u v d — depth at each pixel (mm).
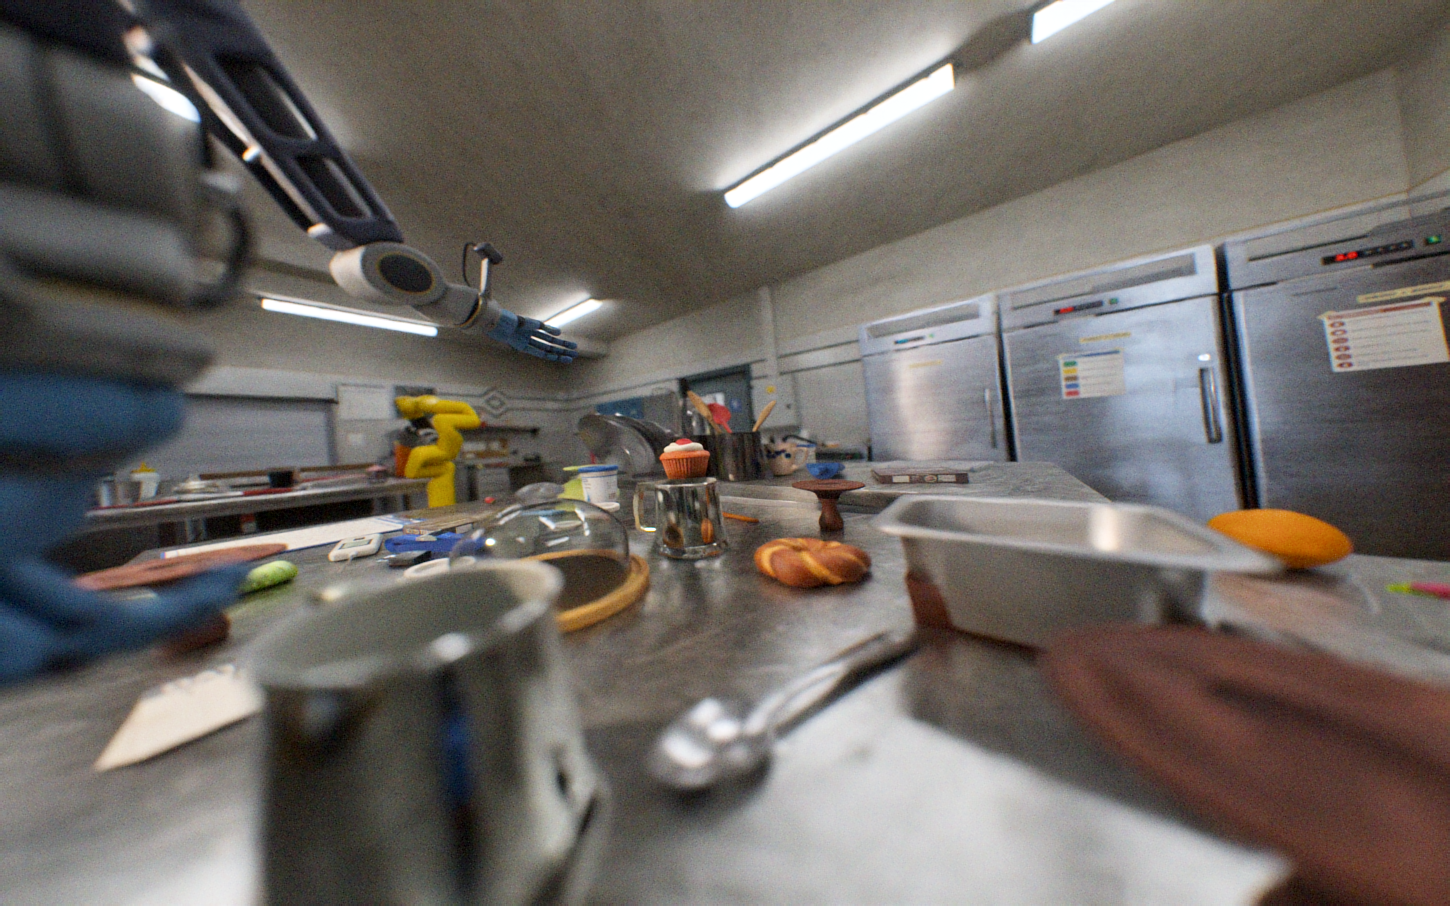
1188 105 1841
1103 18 1418
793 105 1719
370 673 91
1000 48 1510
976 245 2685
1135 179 2191
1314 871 60
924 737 165
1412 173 1660
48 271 98
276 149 266
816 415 3516
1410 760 80
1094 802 133
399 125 1711
